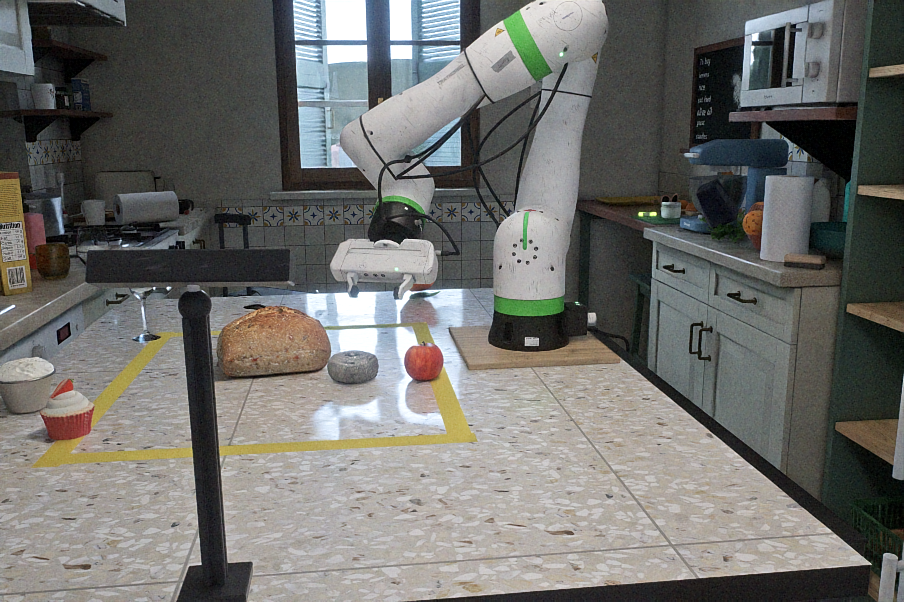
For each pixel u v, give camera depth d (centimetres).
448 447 107.5
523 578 76.0
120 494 94.6
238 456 105.3
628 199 410.2
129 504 92.0
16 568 78.7
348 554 80.6
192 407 69.5
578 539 83.1
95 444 109.8
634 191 423.2
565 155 161.1
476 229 417.0
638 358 359.0
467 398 127.0
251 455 105.6
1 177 182.5
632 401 124.8
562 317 152.5
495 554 80.3
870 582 202.9
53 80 354.8
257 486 96.3
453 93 145.5
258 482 97.4
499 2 395.7
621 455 104.3
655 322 304.8
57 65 360.4
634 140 417.6
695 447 106.6
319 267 411.7
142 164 392.2
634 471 99.4
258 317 140.3
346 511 89.7
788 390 213.2
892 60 194.6
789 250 220.5
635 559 79.1
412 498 92.7
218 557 72.7
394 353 153.1
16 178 185.1
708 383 260.5
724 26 344.4
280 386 134.0
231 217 280.1
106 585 75.6
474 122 411.2
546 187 161.8
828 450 215.8
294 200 403.3
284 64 392.2
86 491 95.5
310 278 412.3
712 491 93.7
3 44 229.3
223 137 393.9
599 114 412.7
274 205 402.7
